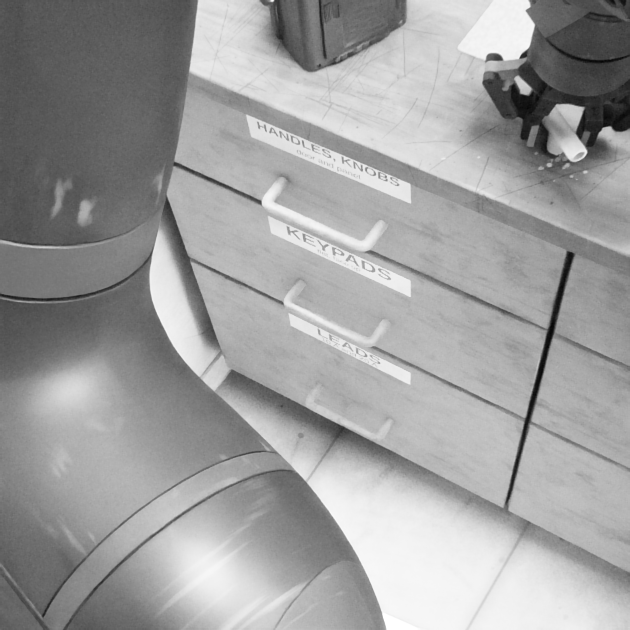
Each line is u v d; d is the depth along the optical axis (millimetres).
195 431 470
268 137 1031
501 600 1608
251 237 1241
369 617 450
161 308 1511
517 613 1597
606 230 861
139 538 435
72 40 364
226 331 1554
